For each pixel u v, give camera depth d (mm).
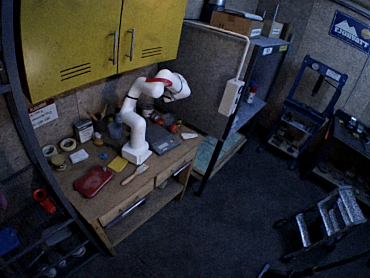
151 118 1472
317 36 1997
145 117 1501
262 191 2237
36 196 727
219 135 1520
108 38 749
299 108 2323
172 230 1712
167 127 1453
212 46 1199
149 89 968
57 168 963
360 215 1180
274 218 1950
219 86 1320
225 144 2335
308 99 2500
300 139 2847
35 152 508
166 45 1063
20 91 381
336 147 2513
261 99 2189
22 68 537
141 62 996
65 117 1101
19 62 549
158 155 1227
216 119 1466
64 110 1069
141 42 911
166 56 1121
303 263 1504
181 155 1269
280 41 1517
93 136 1199
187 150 1305
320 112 2468
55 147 1108
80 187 923
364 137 1827
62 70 662
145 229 1672
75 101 1106
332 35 1858
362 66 1795
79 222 878
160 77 962
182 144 1339
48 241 937
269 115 3007
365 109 2007
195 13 1478
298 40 2184
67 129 1160
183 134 1403
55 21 511
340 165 2377
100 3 604
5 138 786
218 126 1485
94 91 1189
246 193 2186
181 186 1759
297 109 2346
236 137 2474
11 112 738
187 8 1370
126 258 1406
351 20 1581
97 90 1205
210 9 1436
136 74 1410
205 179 1860
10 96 696
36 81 589
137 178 1065
